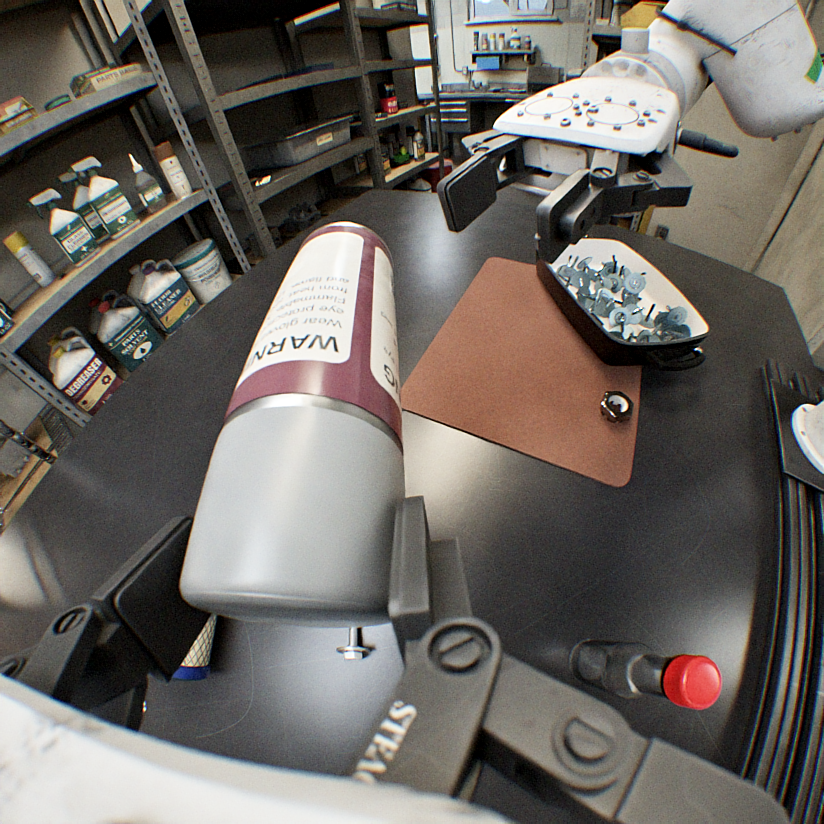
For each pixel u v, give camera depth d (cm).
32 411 91.0
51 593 33.6
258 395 9.0
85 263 72.8
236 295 69.8
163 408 51.9
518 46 223.4
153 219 81.1
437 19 235.3
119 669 5.2
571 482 35.4
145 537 38.0
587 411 40.0
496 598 29.9
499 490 36.3
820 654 16.1
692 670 11.3
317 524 6.7
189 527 8.6
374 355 11.3
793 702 14.8
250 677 27.5
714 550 27.6
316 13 108.0
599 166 11.6
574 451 37.1
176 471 43.6
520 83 261.4
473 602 30.0
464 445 40.2
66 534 39.4
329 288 12.6
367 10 95.6
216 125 75.2
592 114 12.2
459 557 6.9
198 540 6.7
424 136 373.1
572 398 41.4
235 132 117.8
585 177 11.4
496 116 309.1
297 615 7.0
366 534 7.3
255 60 103.0
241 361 55.3
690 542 28.8
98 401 90.5
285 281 14.7
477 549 33.0
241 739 23.7
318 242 16.3
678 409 38.3
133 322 92.9
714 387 39.3
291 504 6.8
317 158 119.2
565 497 34.6
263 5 73.2
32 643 29.0
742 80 10.5
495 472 37.6
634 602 26.9
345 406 9.1
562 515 33.5
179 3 44.2
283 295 13.2
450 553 7.1
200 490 41.3
